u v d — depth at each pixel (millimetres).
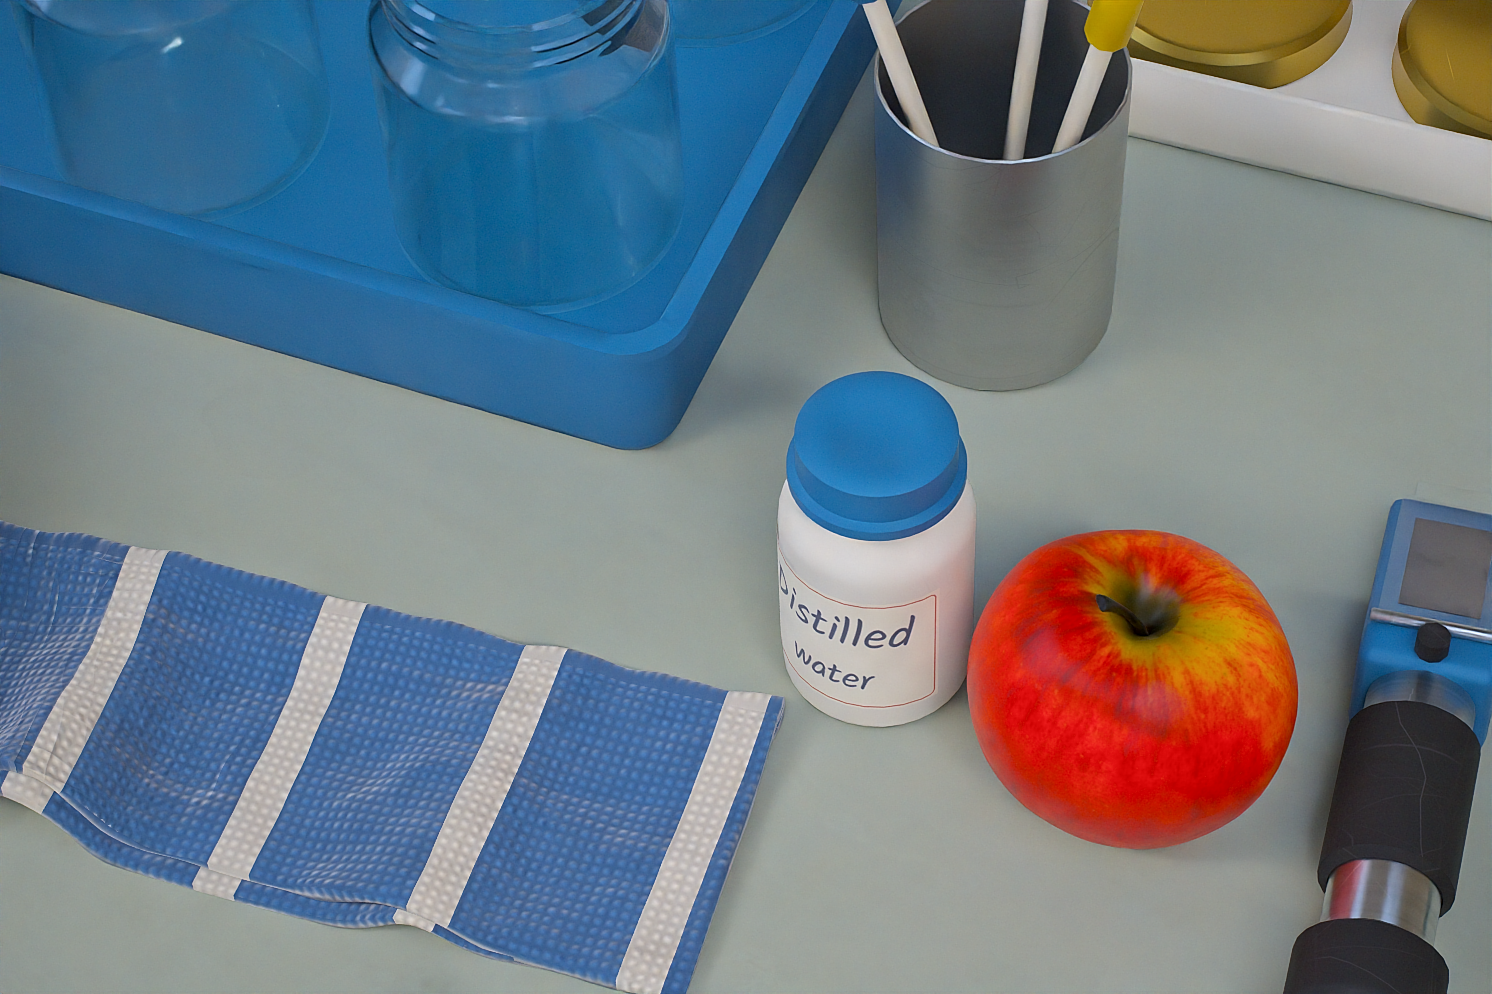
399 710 836
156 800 822
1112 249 883
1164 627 779
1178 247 930
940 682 828
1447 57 948
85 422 903
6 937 806
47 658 845
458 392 894
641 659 850
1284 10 961
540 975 795
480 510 881
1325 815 816
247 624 851
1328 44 962
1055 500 877
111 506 885
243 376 911
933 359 895
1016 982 790
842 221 939
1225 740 769
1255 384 899
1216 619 774
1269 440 887
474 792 814
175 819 819
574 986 793
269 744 833
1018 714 777
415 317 877
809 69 912
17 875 816
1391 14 977
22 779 813
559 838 812
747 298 923
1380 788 784
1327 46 962
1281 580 859
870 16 827
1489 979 787
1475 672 804
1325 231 932
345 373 911
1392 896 768
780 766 829
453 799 813
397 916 795
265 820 819
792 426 895
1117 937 797
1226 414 893
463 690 837
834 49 917
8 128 965
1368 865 774
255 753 831
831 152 956
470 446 894
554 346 858
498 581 866
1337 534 868
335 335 895
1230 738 769
